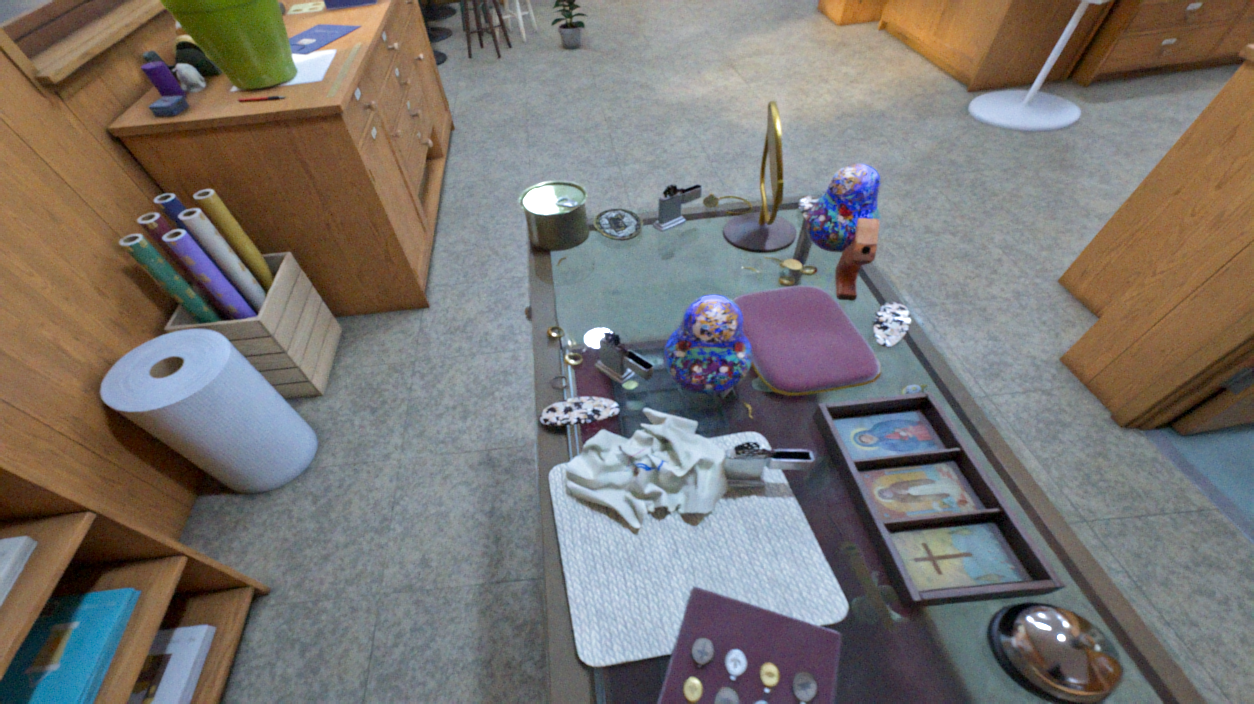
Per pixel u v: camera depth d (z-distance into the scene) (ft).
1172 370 4.761
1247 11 9.207
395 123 6.913
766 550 1.816
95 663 3.404
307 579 4.906
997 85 10.208
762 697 1.509
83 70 4.967
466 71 13.040
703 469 2.003
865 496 1.831
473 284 7.563
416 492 5.425
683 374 2.125
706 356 2.045
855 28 12.919
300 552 5.087
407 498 5.387
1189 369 4.631
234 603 4.524
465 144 10.455
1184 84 9.735
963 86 10.444
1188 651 4.028
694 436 2.056
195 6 4.740
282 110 5.069
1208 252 4.426
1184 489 4.838
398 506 5.335
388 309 7.275
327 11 7.193
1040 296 6.559
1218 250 4.359
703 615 1.655
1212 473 4.918
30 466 4.030
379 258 6.586
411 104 7.827
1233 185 4.872
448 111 10.511
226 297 5.261
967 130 9.330
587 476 1.973
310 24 6.853
